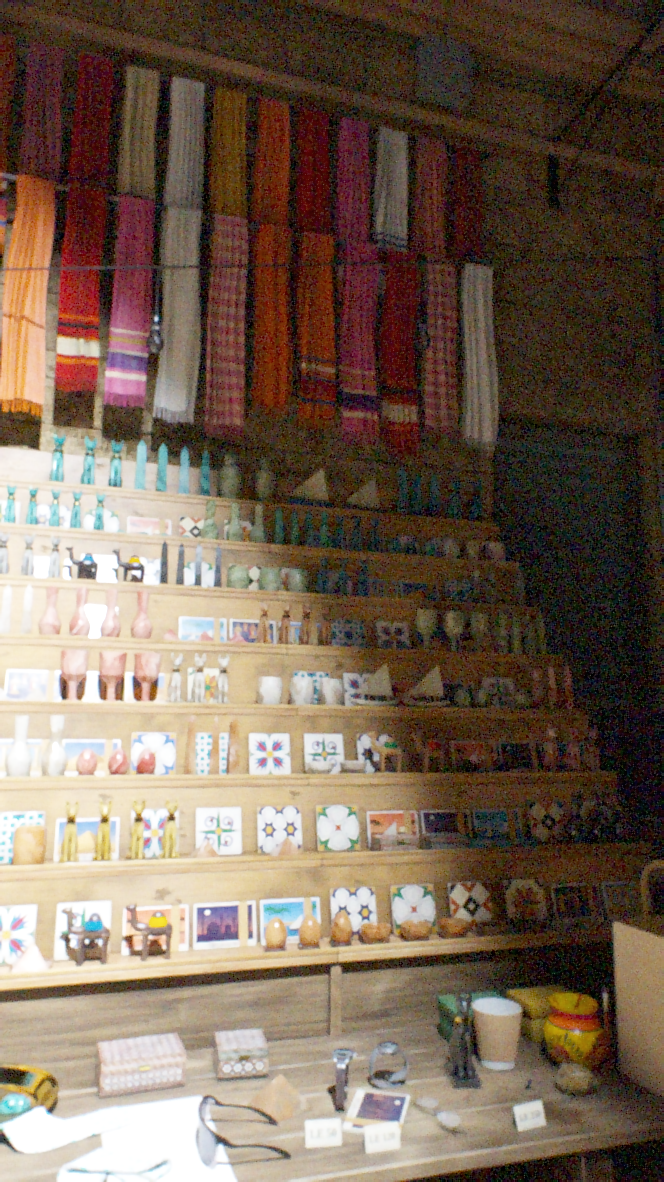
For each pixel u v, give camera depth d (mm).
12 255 2946
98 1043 1631
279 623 2701
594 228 4056
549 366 3855
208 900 1978
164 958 1860
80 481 2936
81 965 1802
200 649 2478
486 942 2032
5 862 1948
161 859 1973
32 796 2022
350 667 2614
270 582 2735
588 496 3961
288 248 3293
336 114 3701
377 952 1943
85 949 1850
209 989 1846
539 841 2378
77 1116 1462
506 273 3858
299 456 3407
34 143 3136
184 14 3542
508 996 1911
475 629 2803
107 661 2275
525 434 3920
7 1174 1279
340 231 3489
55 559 2551
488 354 3497
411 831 2283
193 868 1978
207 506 2882
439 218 3648
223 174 3355
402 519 3210
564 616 3832
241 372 3155
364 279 3376
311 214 3445
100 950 1858
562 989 1933
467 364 3469
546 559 3848
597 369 3938
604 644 3878
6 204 3119
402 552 3157
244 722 2346
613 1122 1469
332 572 2929
